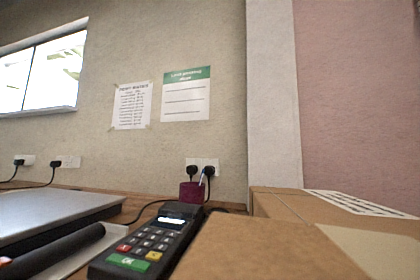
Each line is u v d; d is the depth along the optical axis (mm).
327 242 76
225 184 469
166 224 220
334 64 429
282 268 58
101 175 621
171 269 155
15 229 183
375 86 394
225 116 502
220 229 88
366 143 382
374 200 361
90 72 737
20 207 259
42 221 206
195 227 233
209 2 589
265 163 382
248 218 105
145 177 558
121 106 642
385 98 384
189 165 468
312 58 449
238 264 59
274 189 310
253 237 80
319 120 420
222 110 508
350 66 417
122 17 727
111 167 612
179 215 240
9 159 831
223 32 551
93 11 803
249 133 405
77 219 247
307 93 439
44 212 239
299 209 189
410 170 350
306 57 454
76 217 238
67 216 228
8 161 831
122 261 143
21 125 845
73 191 381
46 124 779
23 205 270
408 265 60
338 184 386
